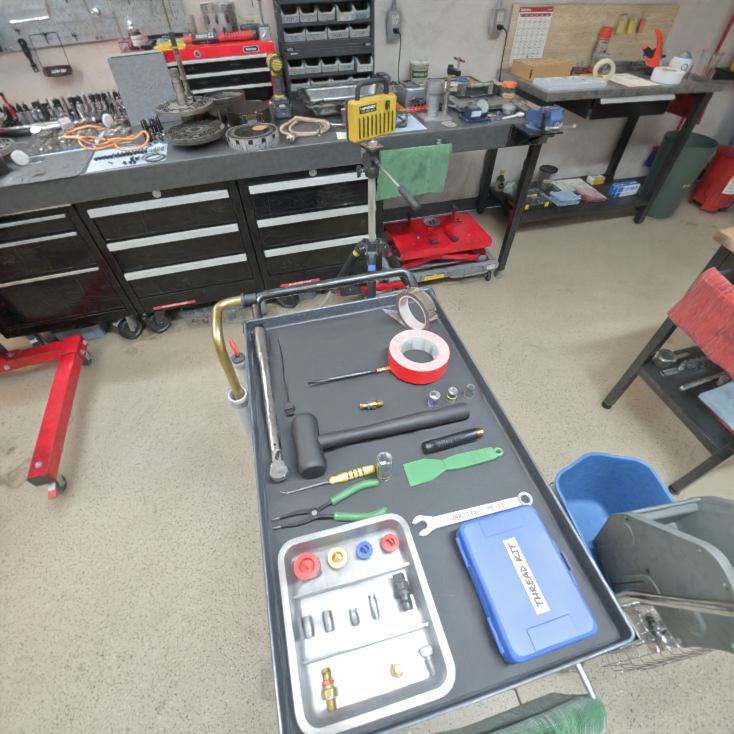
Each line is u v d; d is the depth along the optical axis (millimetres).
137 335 2040
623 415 1668
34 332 1825
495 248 2553
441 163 1634
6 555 1317
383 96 1072
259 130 1481
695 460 1518
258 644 1147
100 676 1092
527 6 2006
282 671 458
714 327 1078
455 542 555
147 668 1106
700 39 2362
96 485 1492
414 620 490
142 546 1339
